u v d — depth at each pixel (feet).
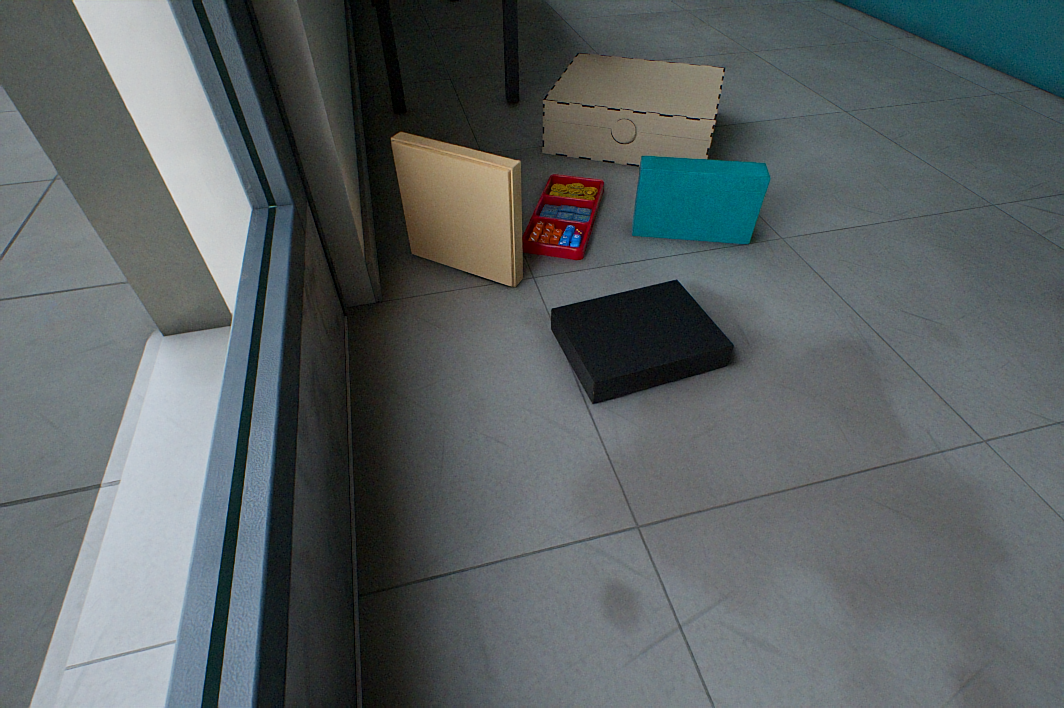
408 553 1.915
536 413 2.342
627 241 3.224
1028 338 2.667
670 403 2.382
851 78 5.018
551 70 5.141
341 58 3.703
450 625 1.752
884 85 4.904
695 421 2.315
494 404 2.376
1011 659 1.688
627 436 2.261
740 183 2.950
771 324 2.731
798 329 2.707
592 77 4.011
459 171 2.577
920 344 2.636
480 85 4.882
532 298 2.865
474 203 2.659
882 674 1.658
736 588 1.835
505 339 2.653
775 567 1.884
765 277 2.991
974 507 2.042
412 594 1.819
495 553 1.916
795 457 2.192
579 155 3.919
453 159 2.549
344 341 2.572
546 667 1.669
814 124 4.338
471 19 6.244
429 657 1.688
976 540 1.953
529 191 3.616
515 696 1.616
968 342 2.646
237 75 1.685
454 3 6.696
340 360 2.343
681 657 1.689
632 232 3.244
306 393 1.634
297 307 1.739
